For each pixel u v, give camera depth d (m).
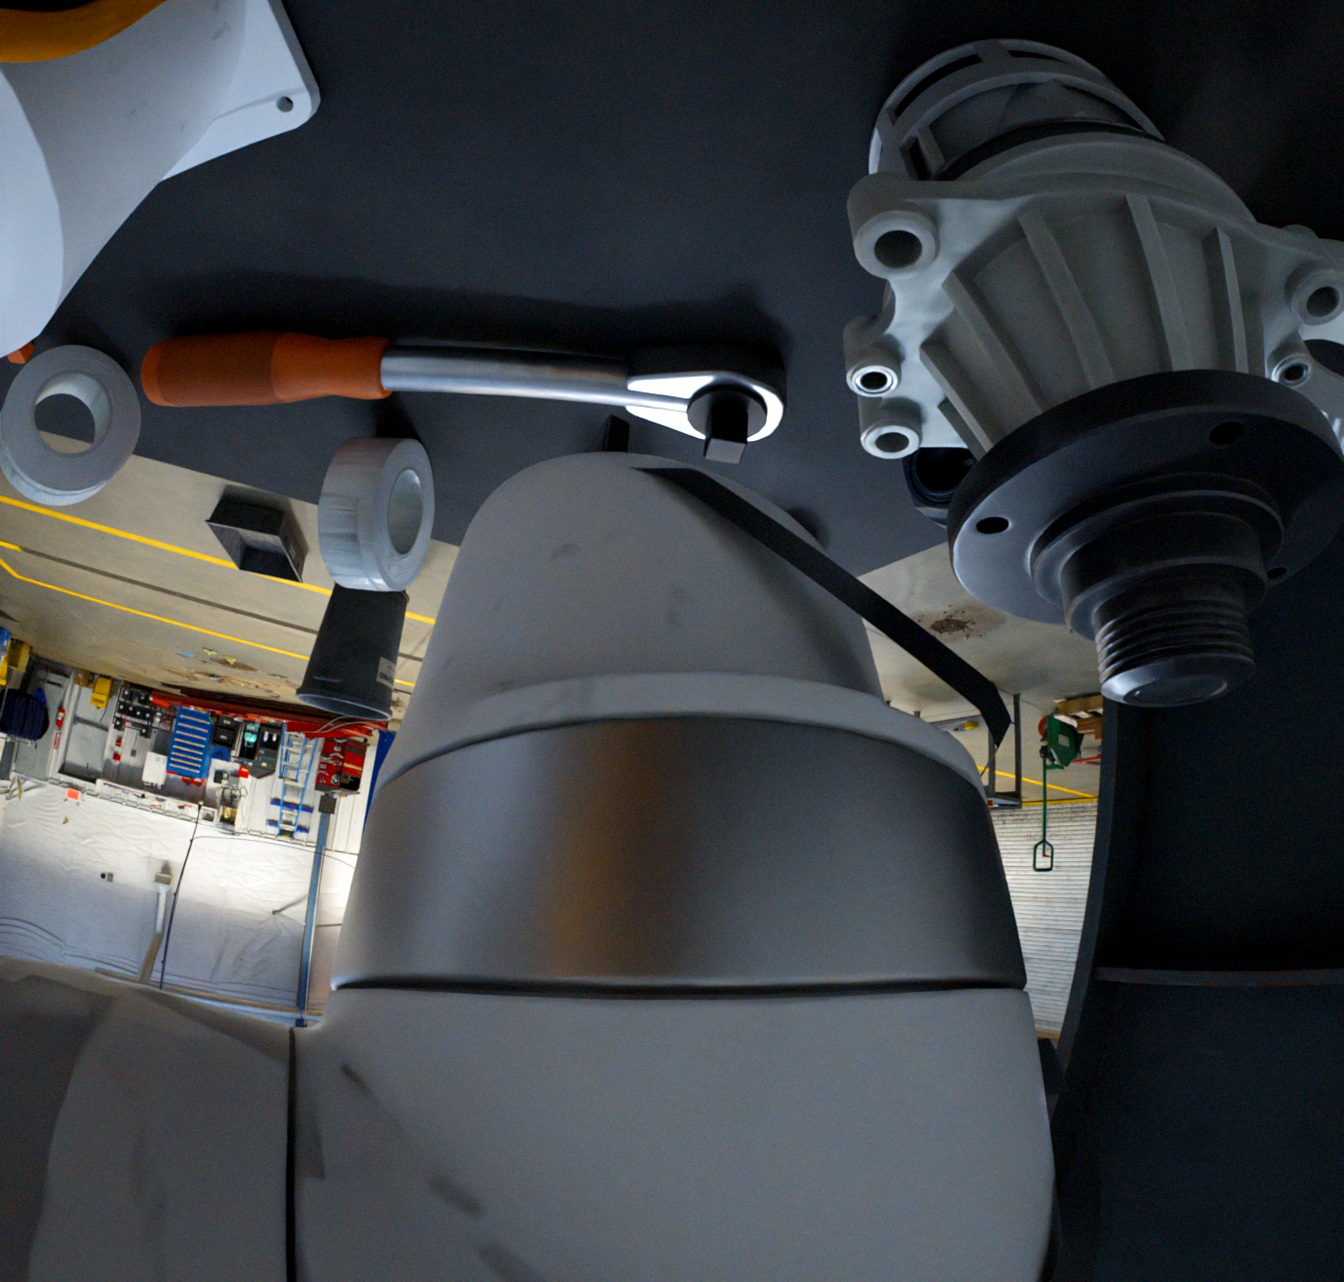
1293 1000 0.231
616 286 0.167
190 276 0.154
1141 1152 0.278
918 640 0.066
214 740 10.230
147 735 9.379
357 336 0.192
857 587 0.072
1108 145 0.052
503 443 0.254
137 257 0.140
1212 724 0.352
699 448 0.245
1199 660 0.057
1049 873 9.111
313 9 0.075
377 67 0.095
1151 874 0.366
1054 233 0.065
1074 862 8.763
